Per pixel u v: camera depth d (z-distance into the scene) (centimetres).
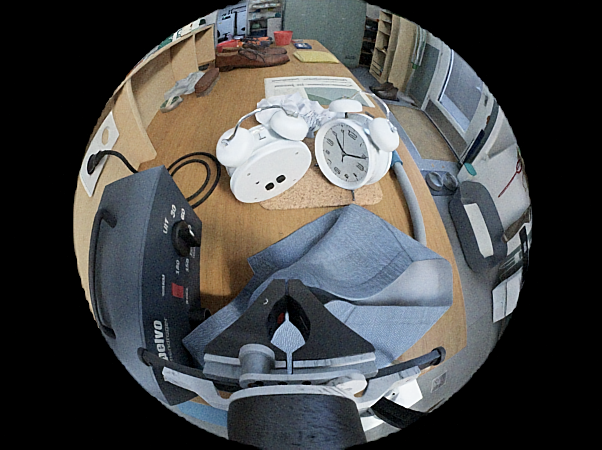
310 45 76.9
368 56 273.5
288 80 54.1
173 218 20.5
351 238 27.3
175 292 18.1
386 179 36.7
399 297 24.9
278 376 6.3
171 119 44.9
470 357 84.4
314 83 53.5
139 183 17.1
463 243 125.6
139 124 28.3
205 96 50.0
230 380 7.1
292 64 62.4
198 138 40.2
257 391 5.4
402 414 26.4
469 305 107.5
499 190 115.5
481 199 140.2
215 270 27.6
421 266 26.8
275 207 32.2
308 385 5.7
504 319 87.6
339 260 26.3
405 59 183.9
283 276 18.0
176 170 35.3
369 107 48.6
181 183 34.4
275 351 8.9
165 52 35.4
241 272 27.8
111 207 15.6
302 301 13.1
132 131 28.3
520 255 86.3
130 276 12.7
